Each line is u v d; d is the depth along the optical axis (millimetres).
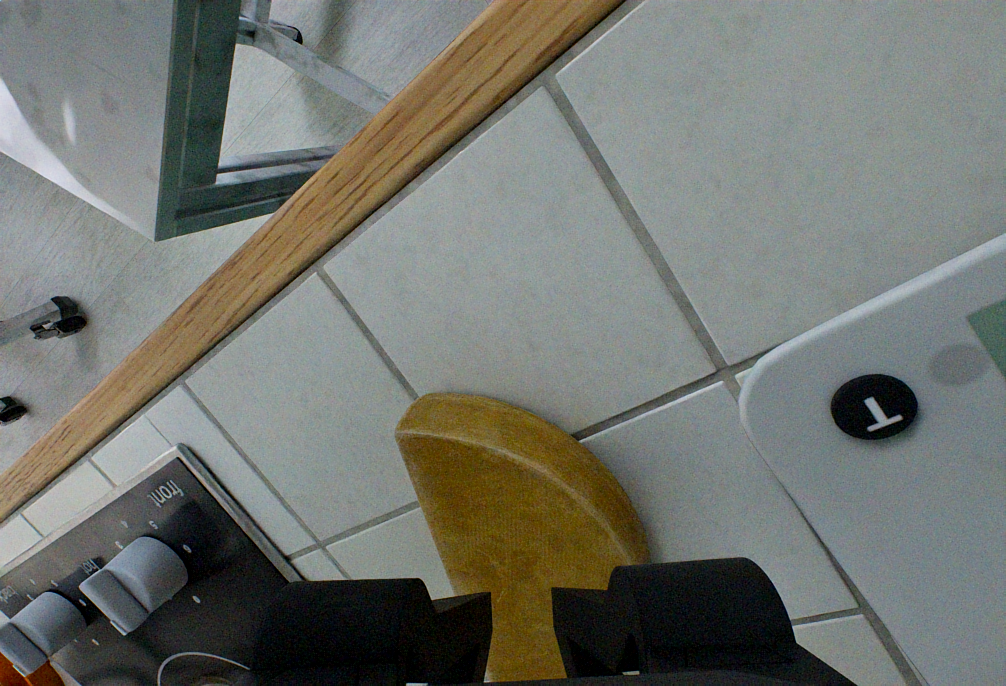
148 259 1429
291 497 246
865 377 130
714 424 168
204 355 228
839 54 121
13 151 396
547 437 172
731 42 126
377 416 209
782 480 149
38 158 392
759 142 133
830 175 131
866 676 190
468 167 158
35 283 1605
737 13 124
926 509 140
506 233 162
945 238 130
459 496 173
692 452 174
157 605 276
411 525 229
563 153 148
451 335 183
